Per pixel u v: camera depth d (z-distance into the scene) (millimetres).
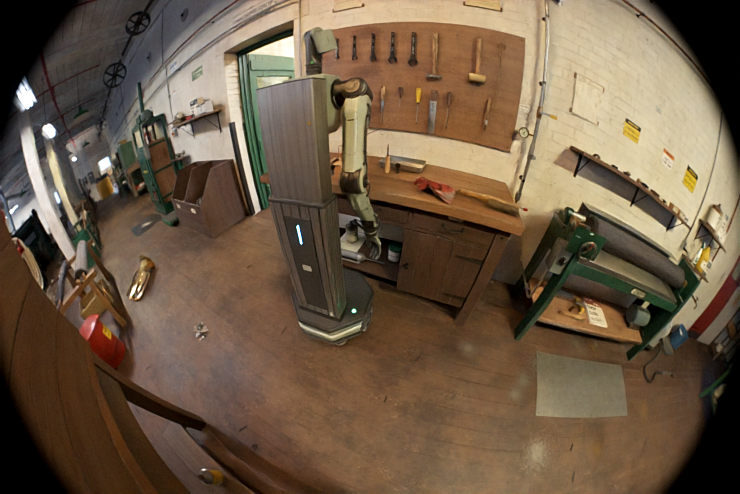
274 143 653
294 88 510
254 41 1260
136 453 164
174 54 1356
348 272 1493
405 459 778
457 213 927
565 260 847
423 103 1167
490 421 881
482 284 1141
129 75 1795
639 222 773
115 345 888
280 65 1991
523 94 863
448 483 639
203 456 540
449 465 722
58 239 974
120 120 3088
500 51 743
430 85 1072
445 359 1234
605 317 1035
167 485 155
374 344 1338
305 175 699
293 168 695
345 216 2035
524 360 1149
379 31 925
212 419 840
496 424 858
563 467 485
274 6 865
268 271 1843
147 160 2154
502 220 851
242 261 1940
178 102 1893
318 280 1013
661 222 607
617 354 932
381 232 1981
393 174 1227
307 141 616
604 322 984
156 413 503
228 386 1031
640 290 626
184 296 1552
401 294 1663
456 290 1261
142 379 873
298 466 728
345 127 664
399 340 1358
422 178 1069
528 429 778
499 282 1735
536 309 1114
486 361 1191
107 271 1656
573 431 647
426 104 1164
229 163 2129
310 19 966
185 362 1089
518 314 1454
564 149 921
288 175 720
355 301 1302
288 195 778
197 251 2060
